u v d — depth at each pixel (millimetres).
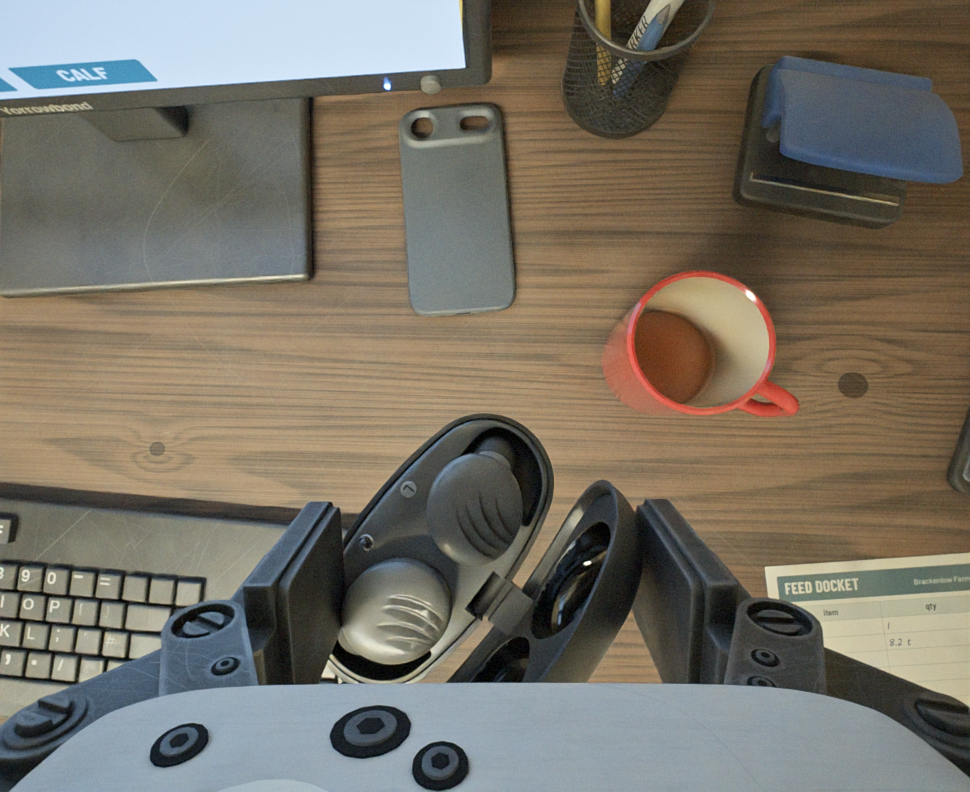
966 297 405
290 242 415
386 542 140
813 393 403
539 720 60
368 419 415
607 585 113
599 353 412
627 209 421
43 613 391
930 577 387
